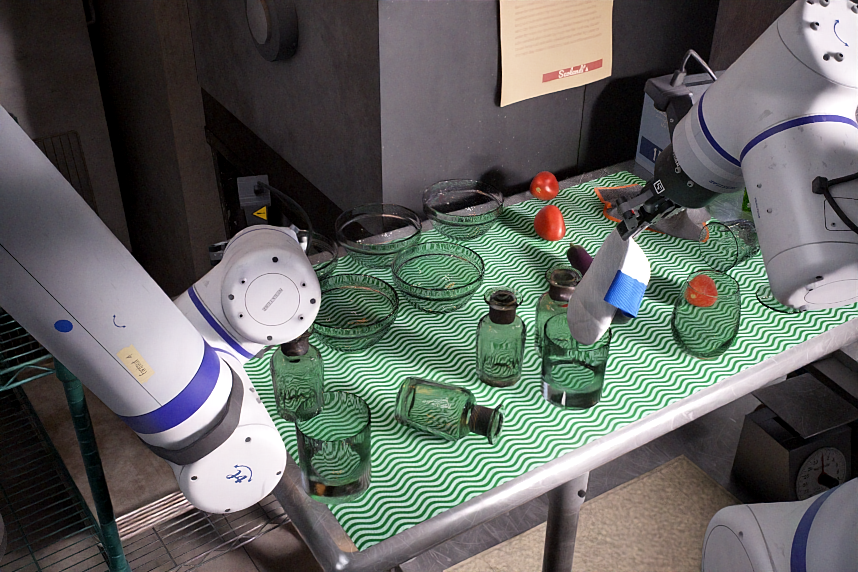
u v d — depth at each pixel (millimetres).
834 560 656
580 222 1612
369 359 1276
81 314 690
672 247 1540
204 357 790
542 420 1171
